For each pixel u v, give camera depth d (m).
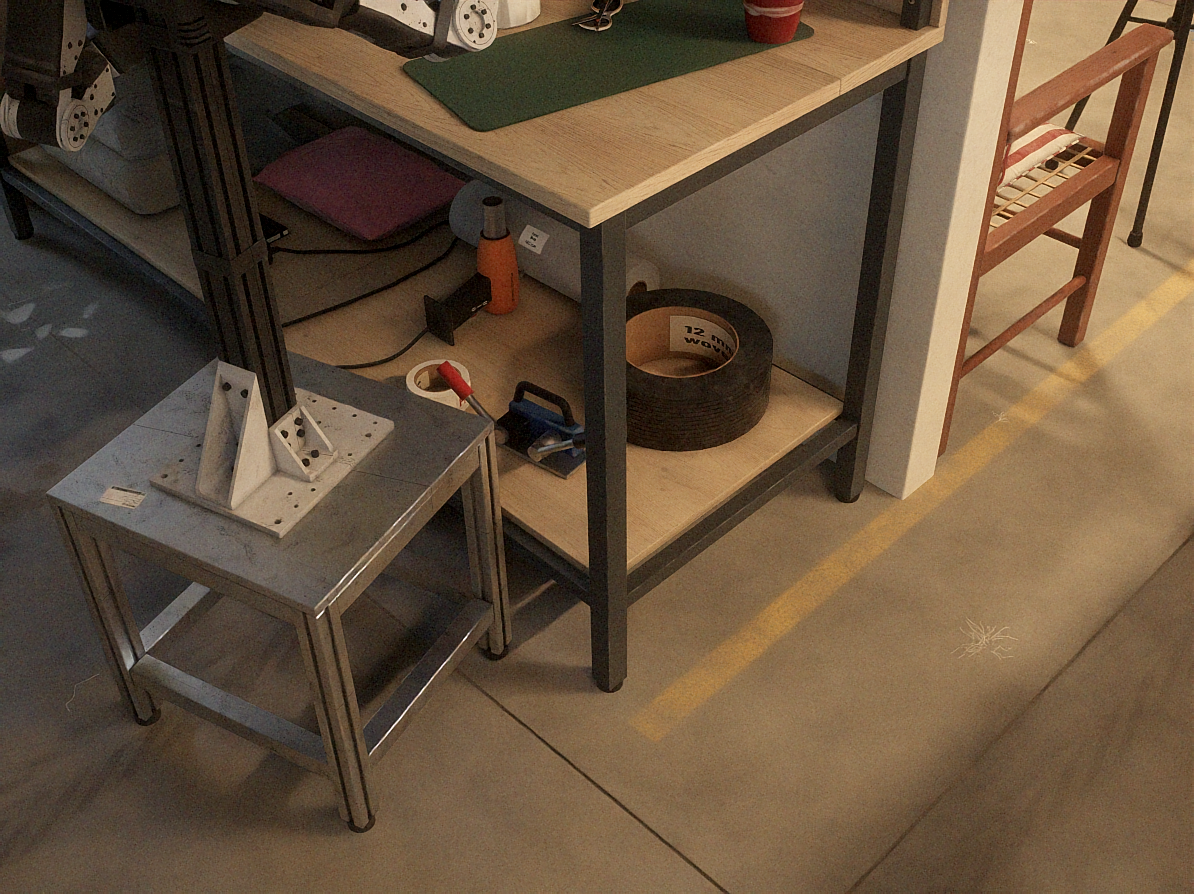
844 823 1.944
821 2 1.972
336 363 2.455
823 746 2.048
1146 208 3.047
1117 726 2.066
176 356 2.834
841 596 2.281
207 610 2.133
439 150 1.696
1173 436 2.582
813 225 2.296
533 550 2.107
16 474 2.557
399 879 1.888
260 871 1.902
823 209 2.262
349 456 1.830
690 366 2.430
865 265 2.147
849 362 2.276
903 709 2.098
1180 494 2.458
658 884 1.875
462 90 1.764
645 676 2.157
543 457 2.201
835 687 2.133
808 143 2.217
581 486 2.191
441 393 2.305
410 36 1.418
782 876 1.881
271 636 2.236
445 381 2.233
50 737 2.086
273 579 1.671
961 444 2.575
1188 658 2.166
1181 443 2.566
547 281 2.572
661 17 1.930
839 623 2.235
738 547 2.375
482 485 1.932
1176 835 1.920
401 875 1.893
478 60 1.833
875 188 2.059
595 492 1.871
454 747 2.058
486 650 2.176
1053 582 2.297
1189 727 2.063
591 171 1.605
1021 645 2.192
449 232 2.792
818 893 1.860
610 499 1.866
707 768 2.021
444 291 2.627
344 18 1.390
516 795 1.990
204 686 1.976
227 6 1.408
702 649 2.198
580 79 1.783
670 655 2.189
